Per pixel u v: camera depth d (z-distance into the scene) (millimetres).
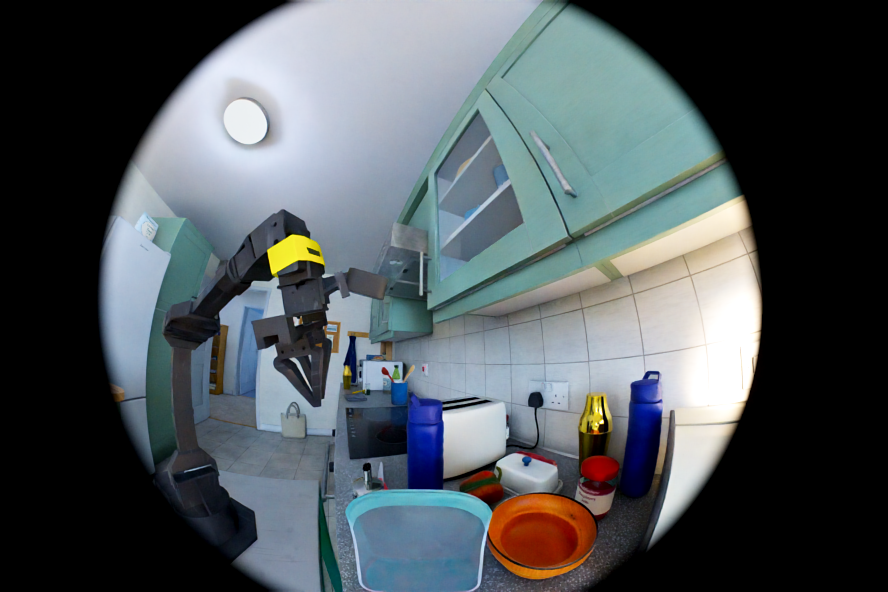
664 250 202
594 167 180
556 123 225
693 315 171
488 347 788
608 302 371
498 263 363
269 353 2047
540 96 243
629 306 317
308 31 222
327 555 243
